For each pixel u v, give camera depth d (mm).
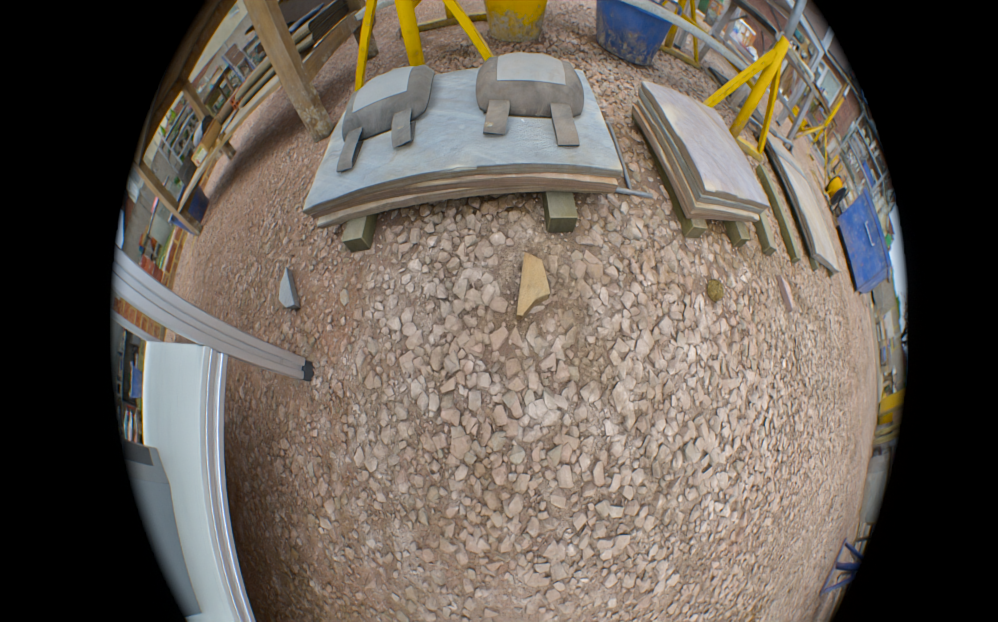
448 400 337
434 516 300
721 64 872
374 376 346
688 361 351
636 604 251
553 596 262
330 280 391
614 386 348
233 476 272
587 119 347
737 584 218
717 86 677
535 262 364
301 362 314
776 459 285
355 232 367
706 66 764
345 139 333
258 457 294
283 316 373
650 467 315
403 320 367
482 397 345
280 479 293
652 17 408
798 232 460
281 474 296
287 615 197
